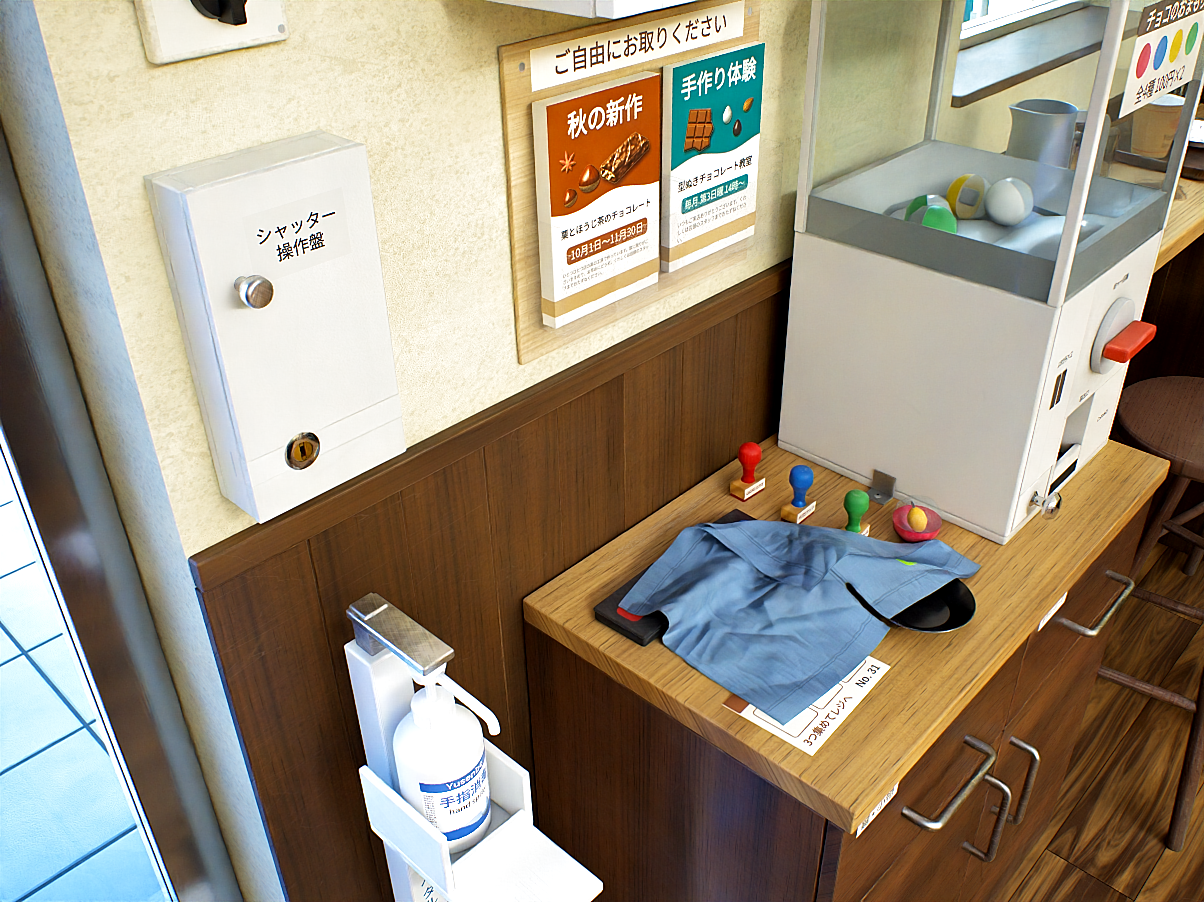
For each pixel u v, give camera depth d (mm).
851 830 938
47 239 782
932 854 1228
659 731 1087
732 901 1122
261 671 939
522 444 1087
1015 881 1768
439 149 892
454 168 910
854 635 1106
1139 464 1374
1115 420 1640
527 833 961
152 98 703
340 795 1076
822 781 955
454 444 1008
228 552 862
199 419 817
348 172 765
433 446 989
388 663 917
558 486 1155
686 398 1275
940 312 1169
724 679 1061
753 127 1148
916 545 1199
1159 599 1926
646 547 1245
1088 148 989
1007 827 1505
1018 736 1336
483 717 826
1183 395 1685
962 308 1149
